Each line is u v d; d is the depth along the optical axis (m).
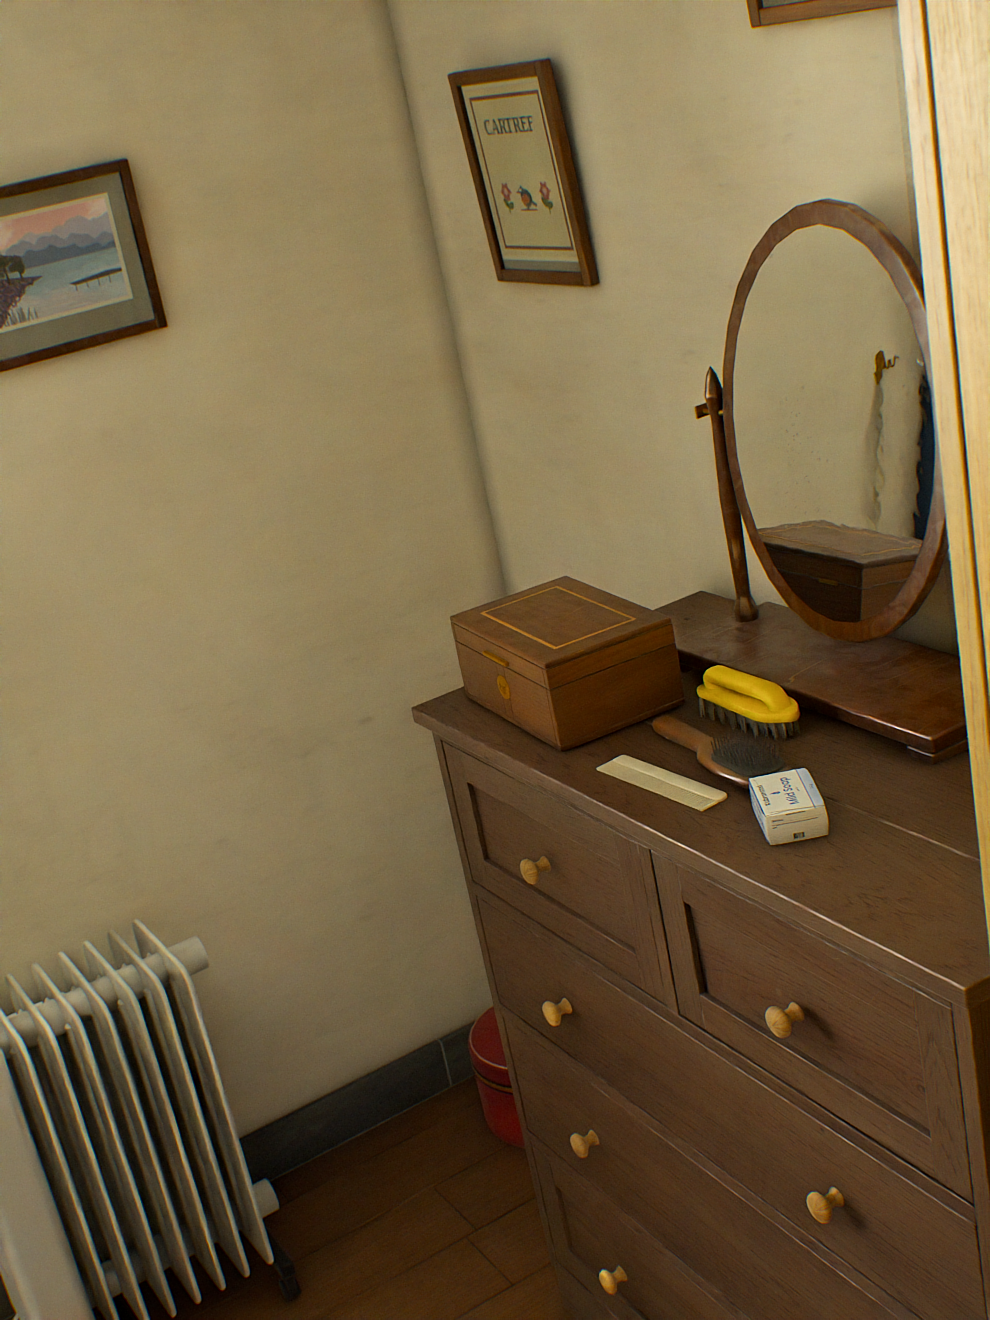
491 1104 2.879
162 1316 2.671
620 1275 2.254
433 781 2.927
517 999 2.246
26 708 2.538
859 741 1.826
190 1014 2.471
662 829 1.727
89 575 2.540
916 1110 1.540
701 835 1.699
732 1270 1.969
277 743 2.760
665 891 1.787
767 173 1.973
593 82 2.199
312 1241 2.764
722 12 1.945
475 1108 3.007
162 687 2.638
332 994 2.923
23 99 2.342
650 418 2.354
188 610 2.631
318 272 2.611
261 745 2.746
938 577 1.962
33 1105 2.408
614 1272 2.257
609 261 2.307
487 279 2.602
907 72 0.996
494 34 2.355
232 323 2.561
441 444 2.785
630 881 1.848
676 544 2.408
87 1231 2.425
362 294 2.656
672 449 2.334
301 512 2.688
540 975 2.152
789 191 1.952
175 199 2.477
